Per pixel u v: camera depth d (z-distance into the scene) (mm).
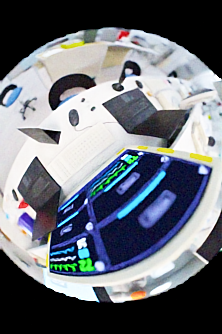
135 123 449
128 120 435
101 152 444
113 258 67
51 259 70
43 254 171
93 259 73
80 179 435
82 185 372
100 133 401
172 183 119
